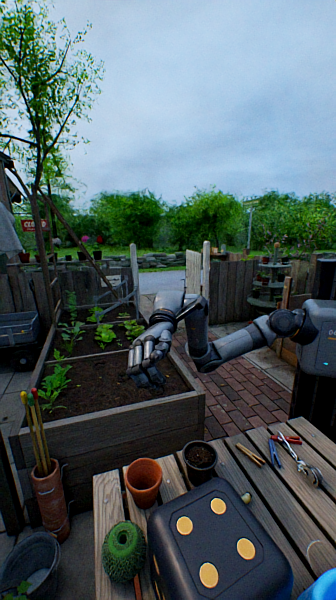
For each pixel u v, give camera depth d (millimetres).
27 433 1022
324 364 807
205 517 344
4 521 1106
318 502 499
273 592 276
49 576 879
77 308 2861
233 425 1759
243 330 860
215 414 1872
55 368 1472
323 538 441
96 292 3015
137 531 414
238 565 294
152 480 526
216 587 276
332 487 528
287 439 641
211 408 1937
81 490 1183
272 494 517
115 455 1189
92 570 1012
